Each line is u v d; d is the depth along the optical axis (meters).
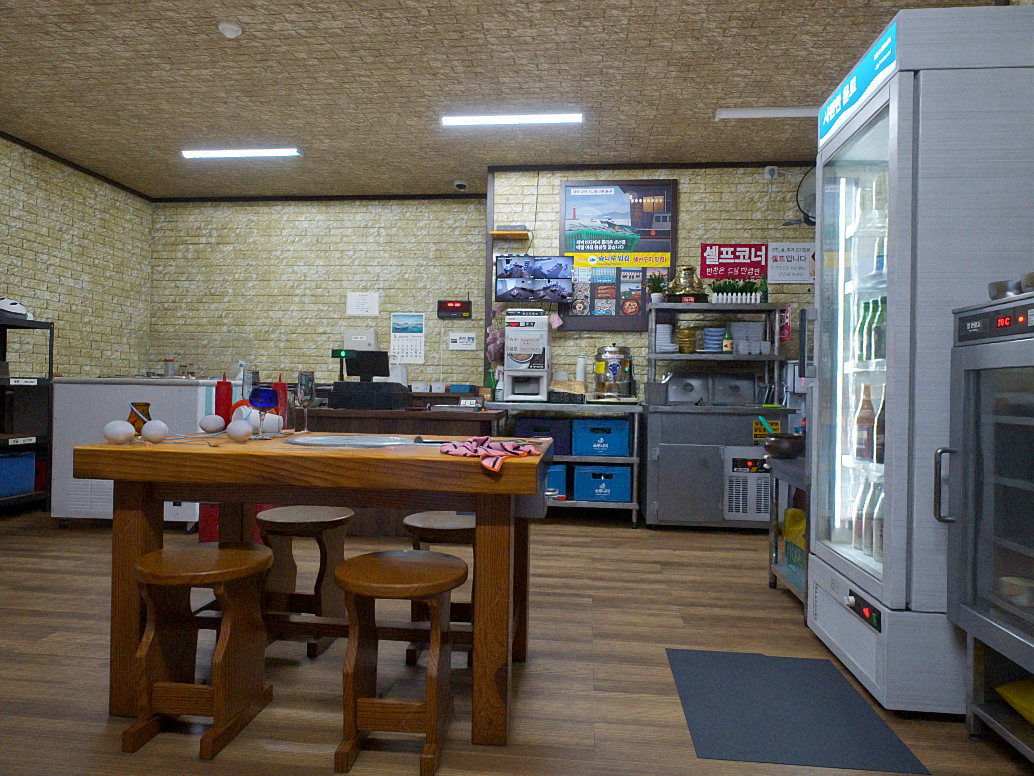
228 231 5.950
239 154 4.714
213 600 2.111
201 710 1.616
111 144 4.672
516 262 4.768
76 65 3.509
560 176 4.949
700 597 2.843
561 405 4.278
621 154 4.689
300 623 1.958
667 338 4.610
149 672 1.619
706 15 2.939
